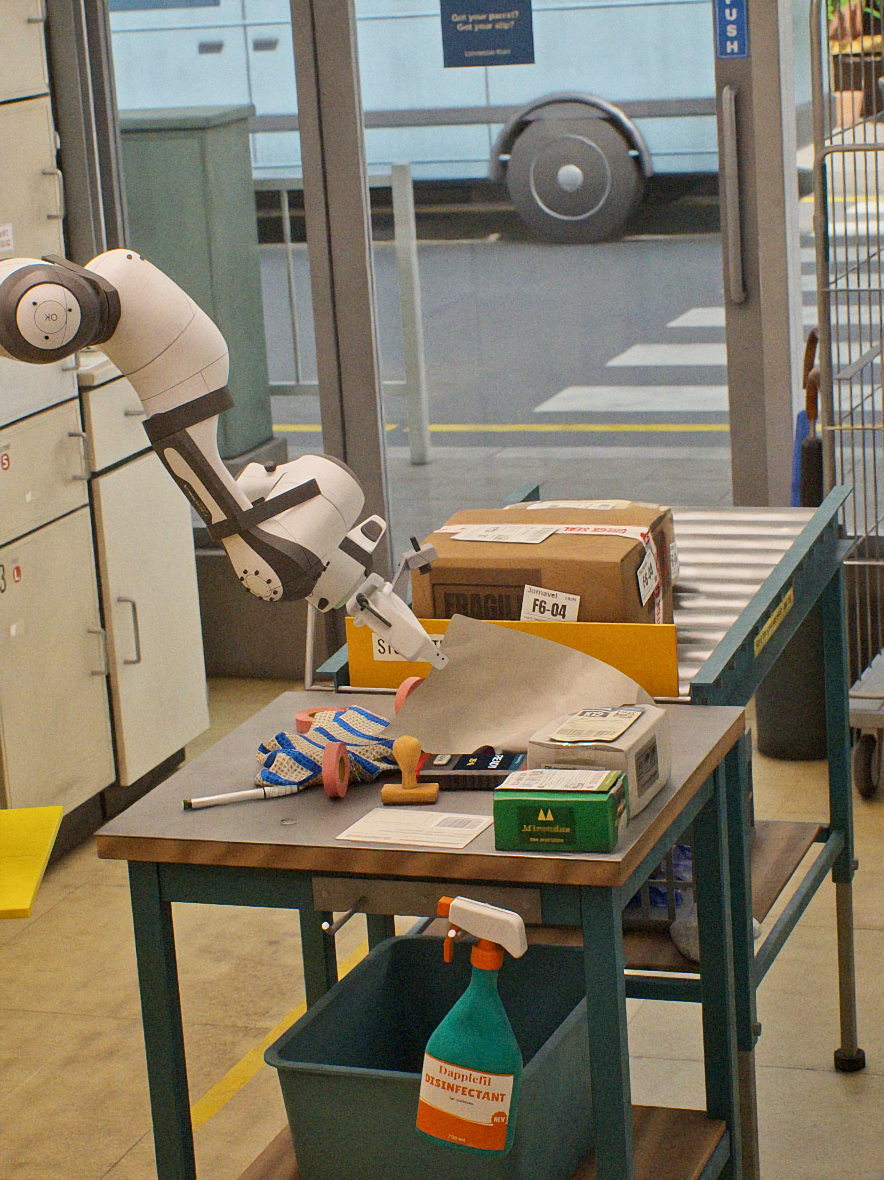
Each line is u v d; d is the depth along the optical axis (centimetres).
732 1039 354.4
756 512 427.1
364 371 659.4
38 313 297.3
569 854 300.7
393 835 310.0
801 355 614.7
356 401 661.9
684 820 332.9
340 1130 327.5
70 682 549.5
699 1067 443.5
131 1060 460.9
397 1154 325.7
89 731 557.4
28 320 297.4
